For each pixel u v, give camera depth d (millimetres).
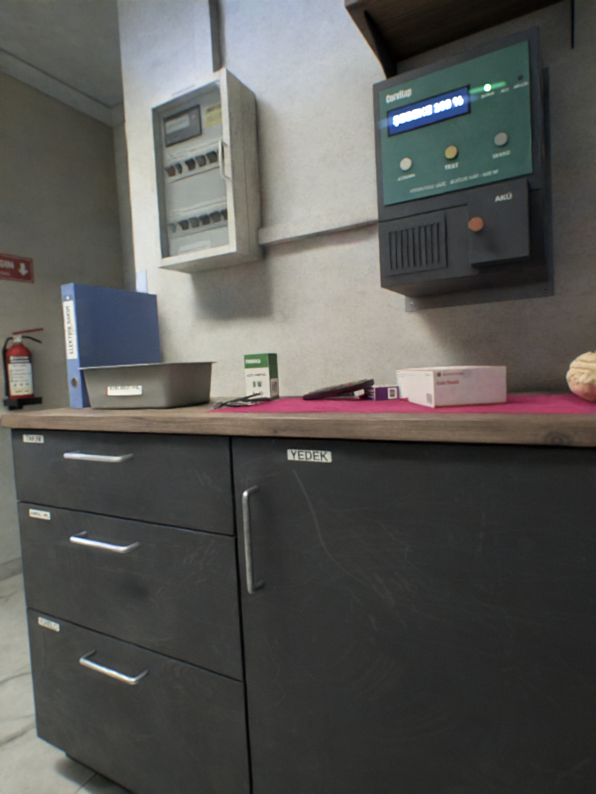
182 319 1423
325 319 1191
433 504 639
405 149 865
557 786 588
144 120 1440
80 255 2748
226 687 845
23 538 1127
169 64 1377
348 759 733
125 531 947
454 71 815
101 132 2892
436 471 633
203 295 1377
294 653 768
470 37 982
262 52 1224
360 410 766
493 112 790
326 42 1137
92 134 2835
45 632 1111
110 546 917
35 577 1114
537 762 598
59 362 2621
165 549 896
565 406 671
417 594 659
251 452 781
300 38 1169
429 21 933
